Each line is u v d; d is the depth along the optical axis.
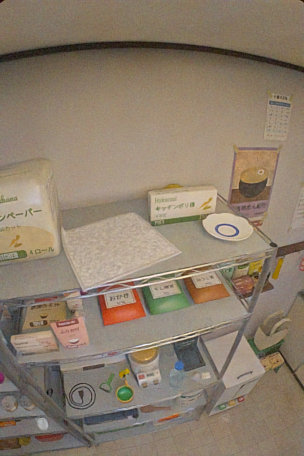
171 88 0.755
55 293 0.531
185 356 1.278
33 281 0.914
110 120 0.766
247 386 1.430
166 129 0.833
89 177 0.854
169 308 0.824
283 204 1.188
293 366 1.848
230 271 1.257
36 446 1.393
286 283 1.625
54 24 0.375
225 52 0.705
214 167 0.967
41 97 0.660
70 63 0.627
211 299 0.855
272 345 1.802
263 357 1.819
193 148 0.899
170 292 0.855
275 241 1.327
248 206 1.125
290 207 1.216
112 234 0.721
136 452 1.432
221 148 0.928
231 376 1.349
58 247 0.621
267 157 1.004
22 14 0.294
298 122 0.945
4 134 0.684
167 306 0.825
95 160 0.827
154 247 0.665
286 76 0.810
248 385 1.422
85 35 0.503
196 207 0.763
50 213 0.569
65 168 0.811
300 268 1.580
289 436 1.431
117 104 0.742
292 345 1.868
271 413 1.614
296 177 1.115
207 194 0.746
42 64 0.603
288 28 0.368
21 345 0.648
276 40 0.475
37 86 0.637
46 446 1.403
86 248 0.664
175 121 0.824
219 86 0.786
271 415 1.599
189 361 1.250
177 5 0.318
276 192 1.130
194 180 0.975
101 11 0.337
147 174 0.909
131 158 0.859
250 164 1.001
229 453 1.389
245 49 0.657
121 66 0.675
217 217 0.772
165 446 1.470
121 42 0.620
